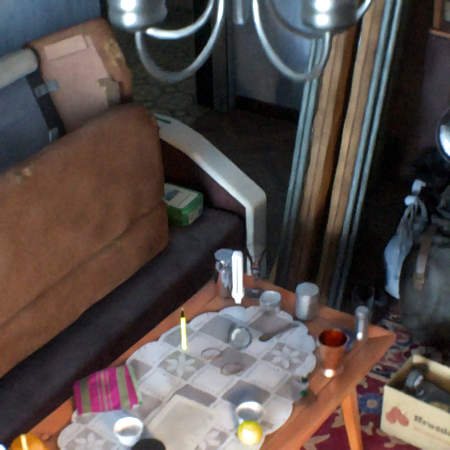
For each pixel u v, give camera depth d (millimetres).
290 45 4850
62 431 2599
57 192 2915
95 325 3169
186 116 5139
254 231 3740
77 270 3063
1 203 2762
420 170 3898
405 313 3586
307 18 1145
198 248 3508
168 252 3489
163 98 5315
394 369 3517
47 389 2933
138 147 3178
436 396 3234
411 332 3658
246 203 3670
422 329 3607
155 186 3297
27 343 2952
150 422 2625
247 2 1463
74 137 2988
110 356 3143
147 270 3404
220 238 3575
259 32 1299
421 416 3126
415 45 4242
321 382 2737
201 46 5033
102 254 3132
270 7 1333
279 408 2653
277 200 4460
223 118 5110
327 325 2938
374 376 3491
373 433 3262
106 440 2577
